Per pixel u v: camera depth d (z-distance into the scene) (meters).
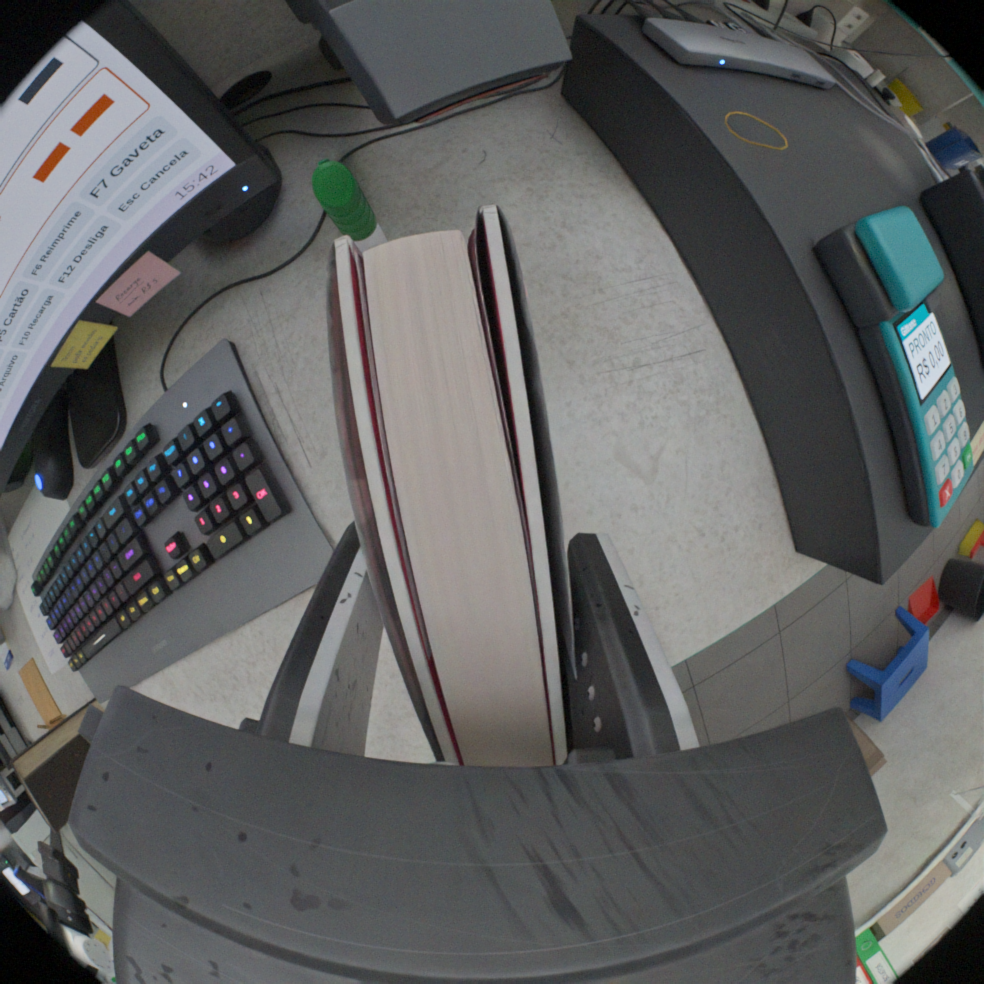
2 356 0.100
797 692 1.135
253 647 0.282
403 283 0.072
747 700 1.131
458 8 0.057
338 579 0.072
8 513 0.270
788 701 1.138
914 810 0.480
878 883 0.338
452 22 0.062
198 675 0.286
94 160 0.064
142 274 0.163
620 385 0.263
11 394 0.131
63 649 0.260
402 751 0.291
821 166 0.143
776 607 1.095
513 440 0.087
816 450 0.206
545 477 0.090
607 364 0.261
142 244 0.142
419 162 0.243
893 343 0.129
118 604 0.252
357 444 0.083
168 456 0.236
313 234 0.246
